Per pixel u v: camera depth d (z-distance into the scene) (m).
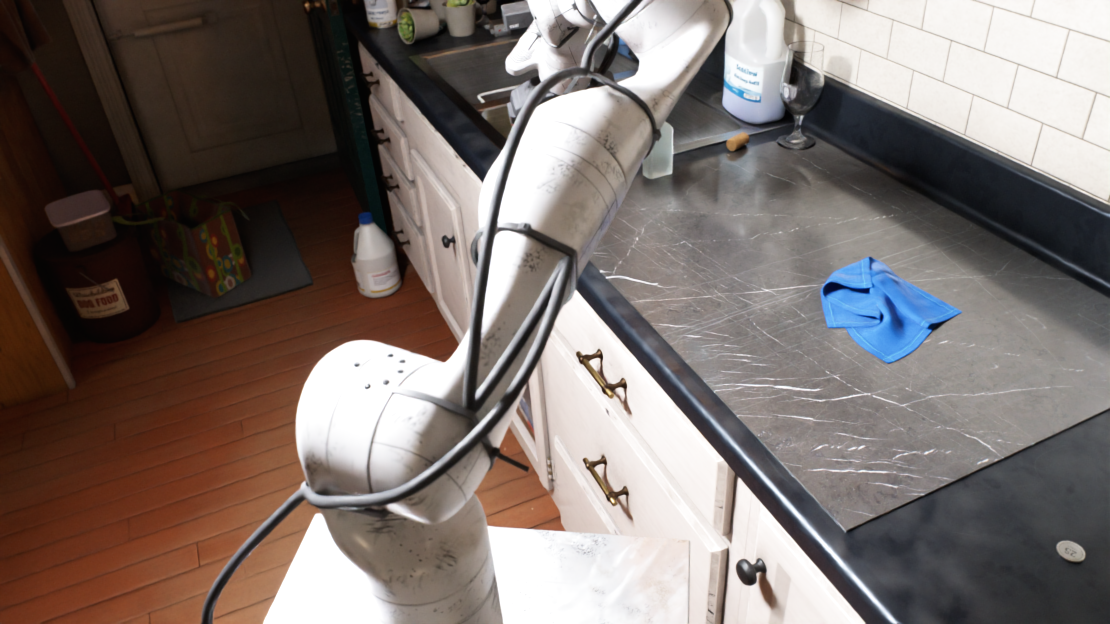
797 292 1.128
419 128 1.952
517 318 0.497
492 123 1.764
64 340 2.639
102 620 1.839
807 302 1.108
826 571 0.791
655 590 0.727
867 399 0.947
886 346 1.019
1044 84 1.125
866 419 0.920
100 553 1.997
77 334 2.773
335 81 2.984
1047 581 0.739
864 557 0.773
